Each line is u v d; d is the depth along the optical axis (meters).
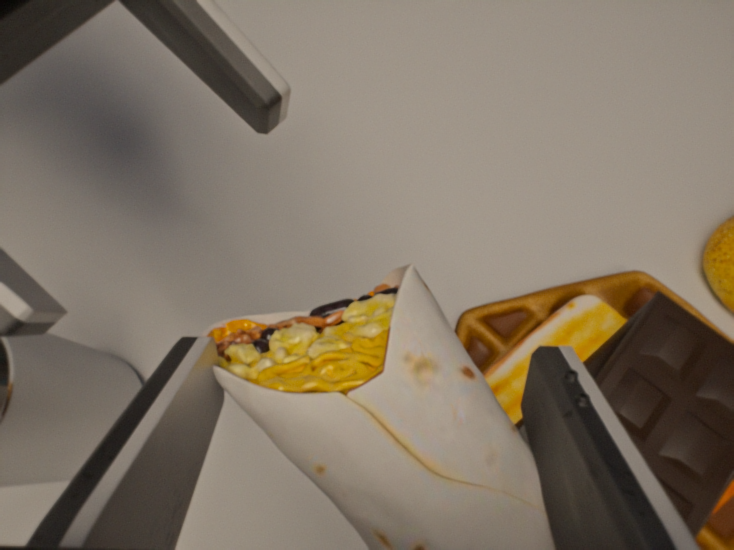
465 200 0.311
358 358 0.111
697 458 0.202
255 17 0.363
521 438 0.113
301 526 0.254
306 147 0.326
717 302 0.285
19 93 0.347
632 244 0.298
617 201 0.308
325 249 0.303
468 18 0.357
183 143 0.330
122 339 0.289
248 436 0.269
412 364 0.103
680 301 0.268
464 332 0.266
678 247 0.297
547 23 0.354
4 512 0.261
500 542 0.098
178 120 0.336
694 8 0.354
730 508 0.240
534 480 0.106
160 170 0.324
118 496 0.076
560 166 0.316
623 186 0.311
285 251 0.303
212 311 0.292
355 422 0.100
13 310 0.102
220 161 0.325
